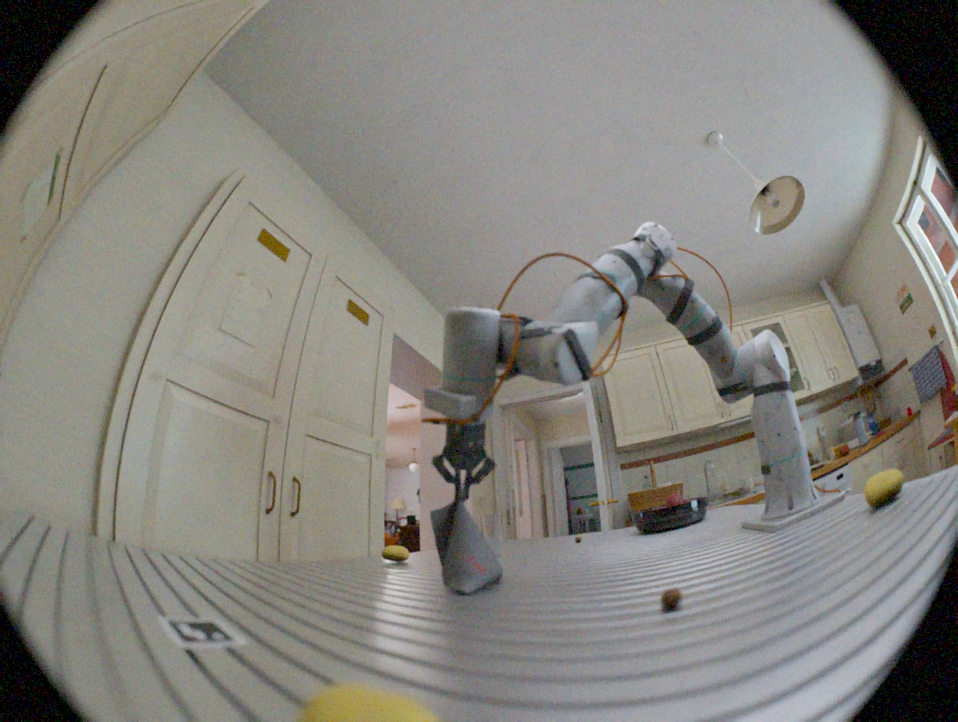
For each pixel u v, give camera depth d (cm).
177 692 5.9
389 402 403.5
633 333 262.4
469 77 91.0
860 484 84.3
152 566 27.9
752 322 186.4
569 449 706.0
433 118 107.8
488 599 42.6
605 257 58.2
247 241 82.9
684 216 148.0
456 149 122.6
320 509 91.6
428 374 226.0
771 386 49.6
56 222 21.5
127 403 44.6
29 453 17.9
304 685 13.2
